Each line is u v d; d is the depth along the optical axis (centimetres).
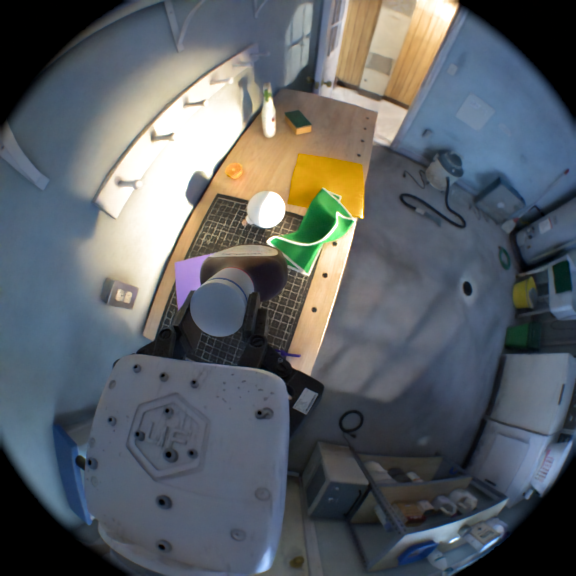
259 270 21.8
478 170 155.8
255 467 6.2
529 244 149.7
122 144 32.9
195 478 5.4
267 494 5.4
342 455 117.1
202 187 77.1
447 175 156.4
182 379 8.8
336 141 85.2
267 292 23.1
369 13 90.8
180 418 7.4
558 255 122.9
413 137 166.6
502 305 162.7
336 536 64.3
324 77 94.8
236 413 7.9
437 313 159.4
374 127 89.2
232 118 72.1
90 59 10.1
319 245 72.4
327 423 140.8
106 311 47.0
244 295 15.2
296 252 72.2
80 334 37.6
